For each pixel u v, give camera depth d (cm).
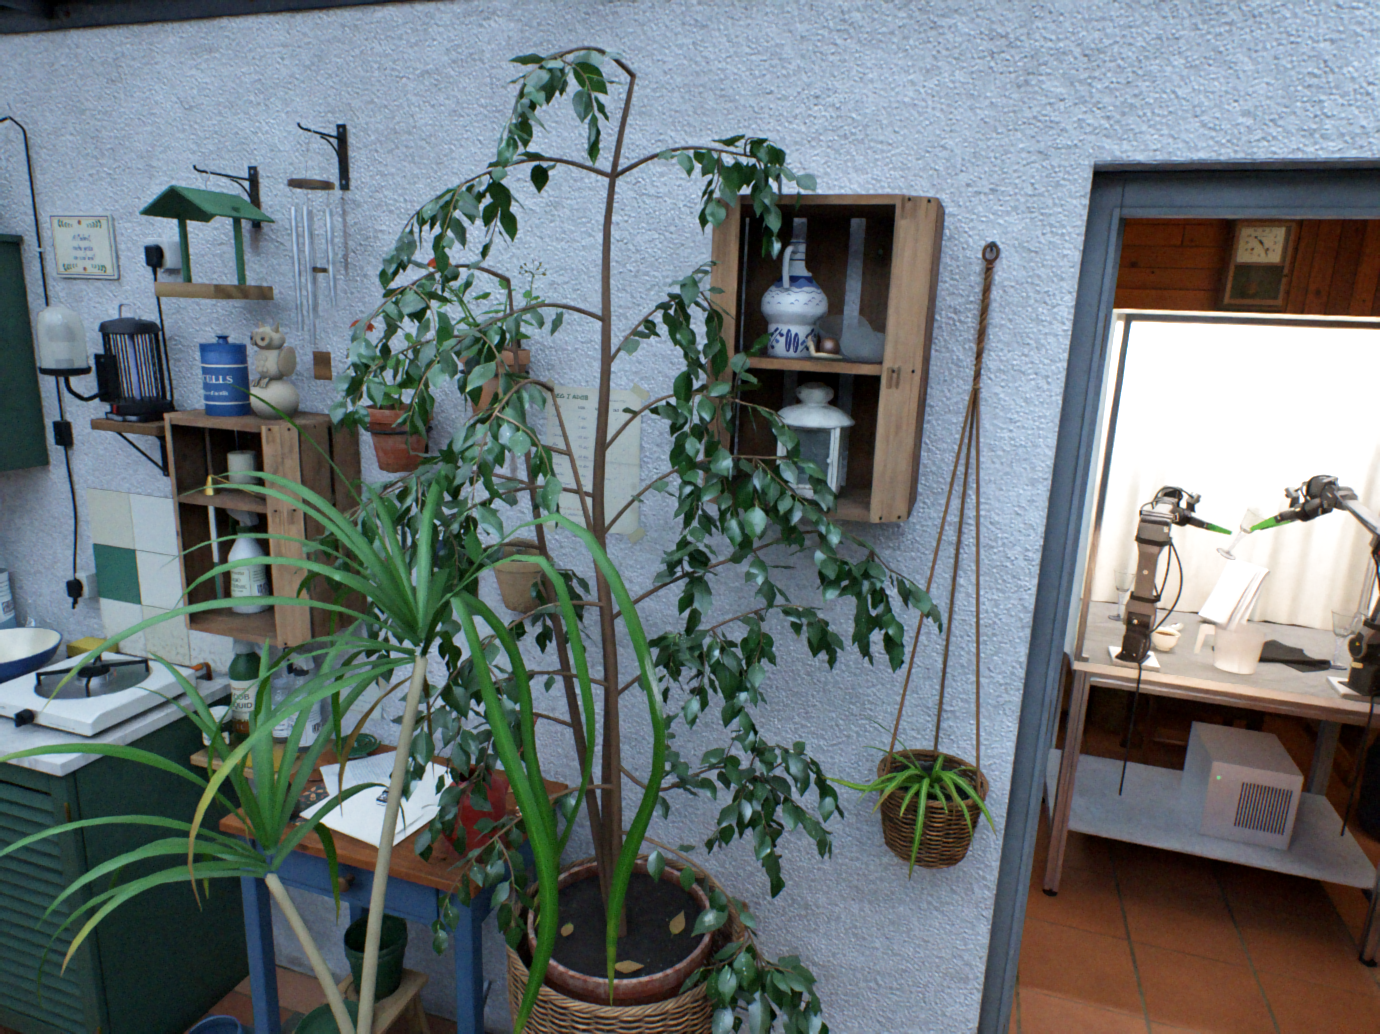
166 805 211.3
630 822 200.0
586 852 205.6
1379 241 389.2
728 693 146.0
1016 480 158.2
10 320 220.8
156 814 208.9
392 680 213.2
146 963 210.8
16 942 205.5
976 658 156.0
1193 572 316.4
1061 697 333.7
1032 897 288.4
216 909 229.8
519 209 177.3
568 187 173.1
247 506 186.6
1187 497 290.8
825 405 153.5
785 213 152.4
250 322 204.1
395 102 180.9
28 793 193.4
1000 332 153.9
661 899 179.4
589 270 175.2
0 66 211.5
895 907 183.5
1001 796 171.4
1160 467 313.4
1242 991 251.0
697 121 162.6
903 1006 187.9
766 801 151.3
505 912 139.0
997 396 156.1
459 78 175.4
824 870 187.0
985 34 144.9
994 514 160.6
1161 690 264.8
